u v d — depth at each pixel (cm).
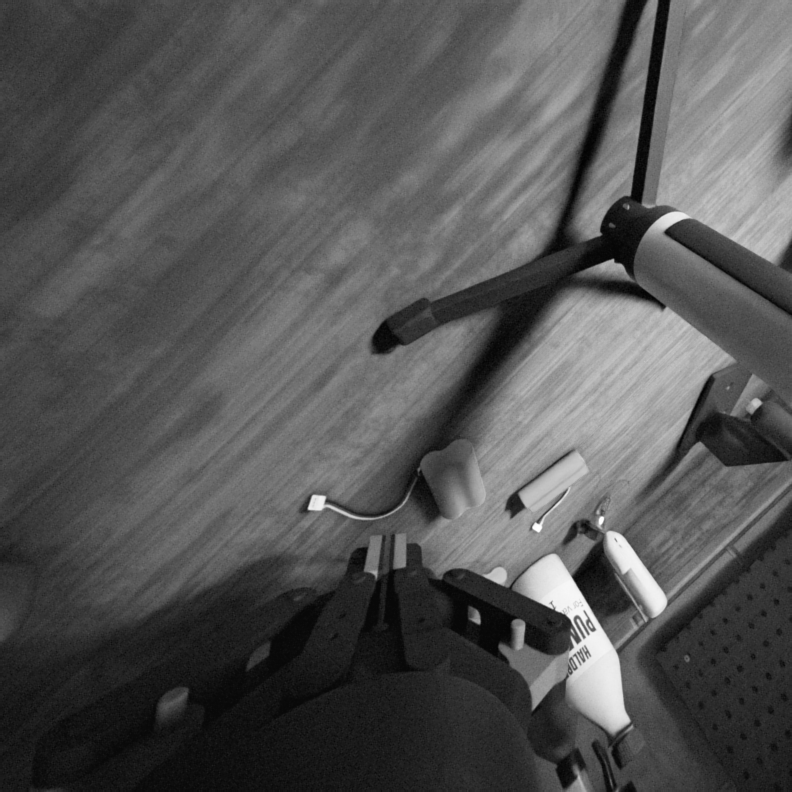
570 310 28.2
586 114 20.1
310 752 6.8
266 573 27.0
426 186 17.9
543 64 17.6
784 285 15.0
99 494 18.4
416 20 14.5
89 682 24.6
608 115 20.8
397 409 24.8
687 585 67.4
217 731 9.9
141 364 16.2
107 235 13.6
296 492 24.3
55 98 11.7
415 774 6.6
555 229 23.3
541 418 34.3
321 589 31.5
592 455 44.4
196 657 11.8
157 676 11.2
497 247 21.8
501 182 19.7
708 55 22.0
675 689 62.9
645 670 65.4
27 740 24.7
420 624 12.9
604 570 69.8
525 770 8.1
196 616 26.0
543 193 21.4
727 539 67.4
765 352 15.0
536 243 23.1
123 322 15.1
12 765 25.2
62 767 9.4
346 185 16.2
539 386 31.4
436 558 38.7
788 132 29.8
